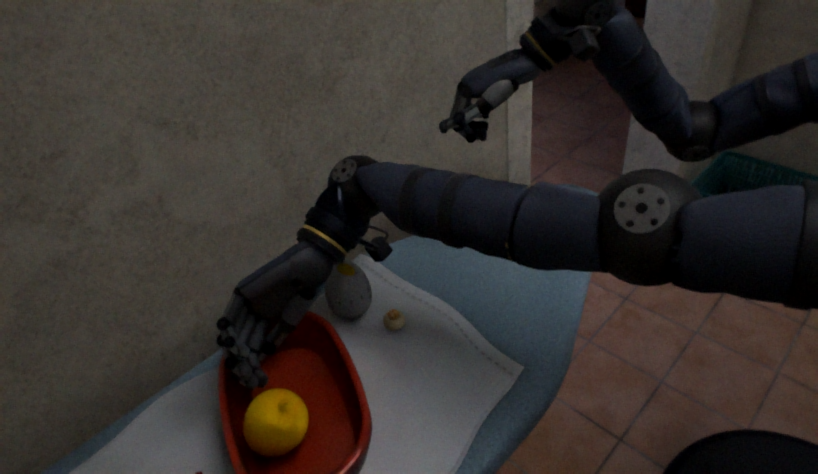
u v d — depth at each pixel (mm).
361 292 627
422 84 758
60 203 476
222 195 595
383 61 689
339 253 547
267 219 653
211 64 528
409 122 769
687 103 730
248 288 522
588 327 1723
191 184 563
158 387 631
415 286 693
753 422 1391
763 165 1956
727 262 351
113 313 554
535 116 2979
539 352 586
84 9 431
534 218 426
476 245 475
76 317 526
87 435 585
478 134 695
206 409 574
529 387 551
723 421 1405
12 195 445
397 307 666
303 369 600
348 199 551
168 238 567
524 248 435
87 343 545
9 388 504
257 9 540
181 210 566
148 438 552
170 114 518
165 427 561
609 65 657
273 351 580
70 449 576
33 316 496
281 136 621
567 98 3122
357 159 559
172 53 496
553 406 1508
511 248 453
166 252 572
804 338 1582
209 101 542
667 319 1709
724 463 1061
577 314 626
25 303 486
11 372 500
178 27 491
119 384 591
